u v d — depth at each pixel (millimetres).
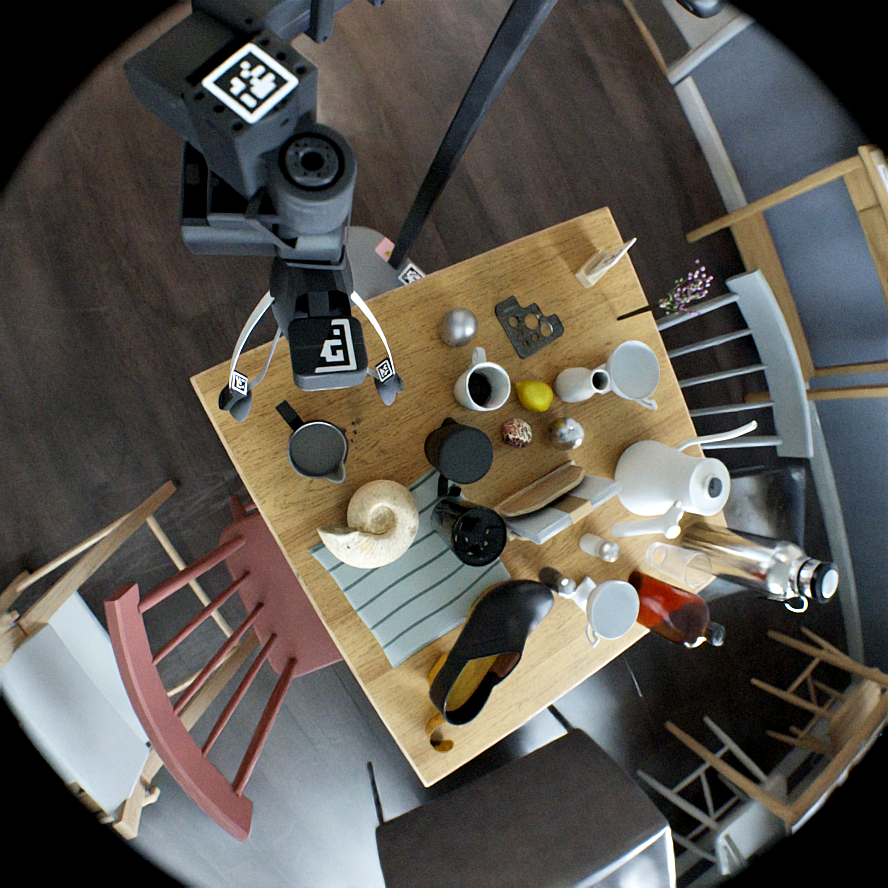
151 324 1244
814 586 634
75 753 517
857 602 2115
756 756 2055
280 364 667
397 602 728
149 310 1241
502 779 1232
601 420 834
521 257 778
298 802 1394
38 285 1140
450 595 754
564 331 807
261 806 1357
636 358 787
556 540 812
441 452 626
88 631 749
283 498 673
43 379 1156
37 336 1146
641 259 1737
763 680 2030
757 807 1446
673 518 704
